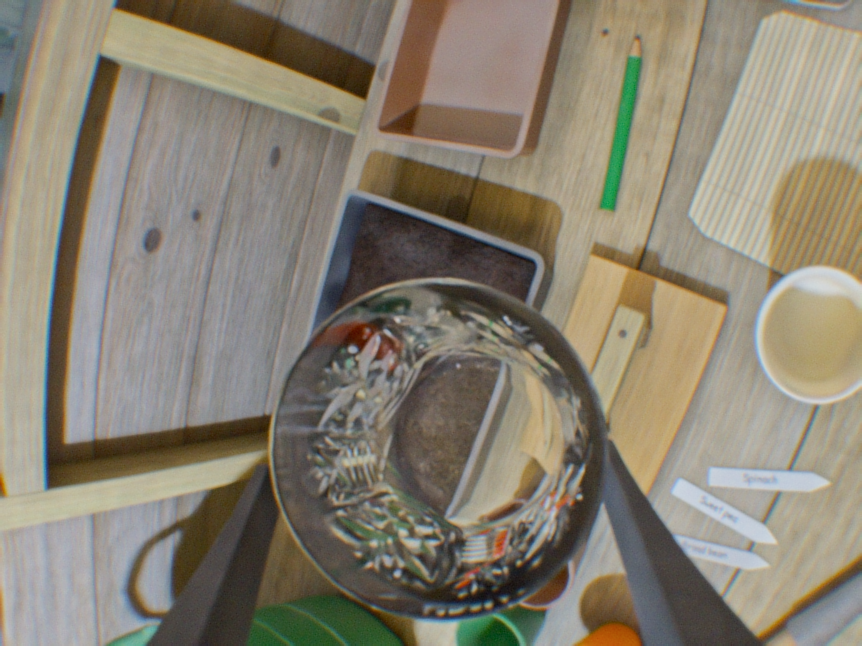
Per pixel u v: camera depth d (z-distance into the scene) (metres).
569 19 0.465
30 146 0.346
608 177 0.444
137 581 0.618
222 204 0.563
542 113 0.473
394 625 0.590
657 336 0.416
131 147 0.458
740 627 0.078
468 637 0.472
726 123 0.389
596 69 0.453
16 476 0.412
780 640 0.339
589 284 0.448
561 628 0.473
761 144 0.374
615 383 0.394
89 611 0.564
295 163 0.620
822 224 0.350
